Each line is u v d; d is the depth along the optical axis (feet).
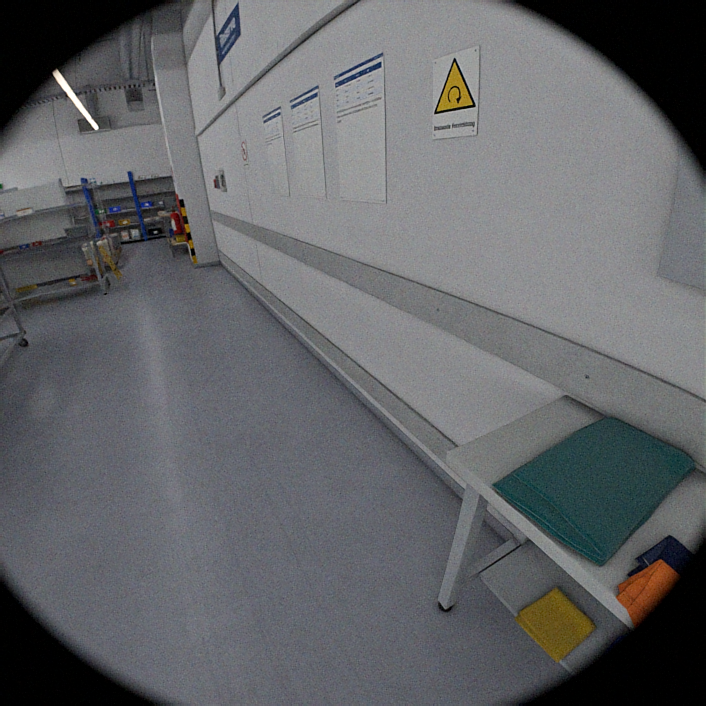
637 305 2.458
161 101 15.612
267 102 7.676
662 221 2.127
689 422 2.234
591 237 2.630
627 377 2.610
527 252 3.204
